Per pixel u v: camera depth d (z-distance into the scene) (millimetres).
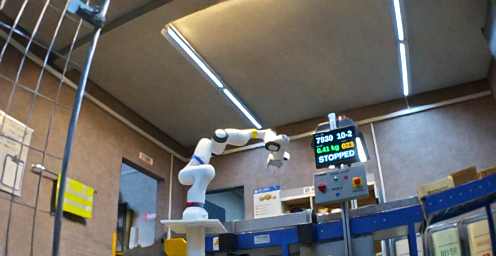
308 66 4230
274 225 2368
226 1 3264
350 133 2314
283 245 2277
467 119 4320
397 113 4796
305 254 2198
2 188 2715
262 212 5101
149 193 6107
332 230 2184
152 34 3618
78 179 3745
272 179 5255
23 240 2809
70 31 3432
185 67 4171
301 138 5333
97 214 3895
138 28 3325
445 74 4352
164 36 3530
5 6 2919
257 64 4175
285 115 5283
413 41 3775
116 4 3177
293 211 2459
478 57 3971
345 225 2123
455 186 2119
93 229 3768
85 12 990
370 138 4870
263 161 5441
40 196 3165
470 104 4376
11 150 2917
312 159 5121
